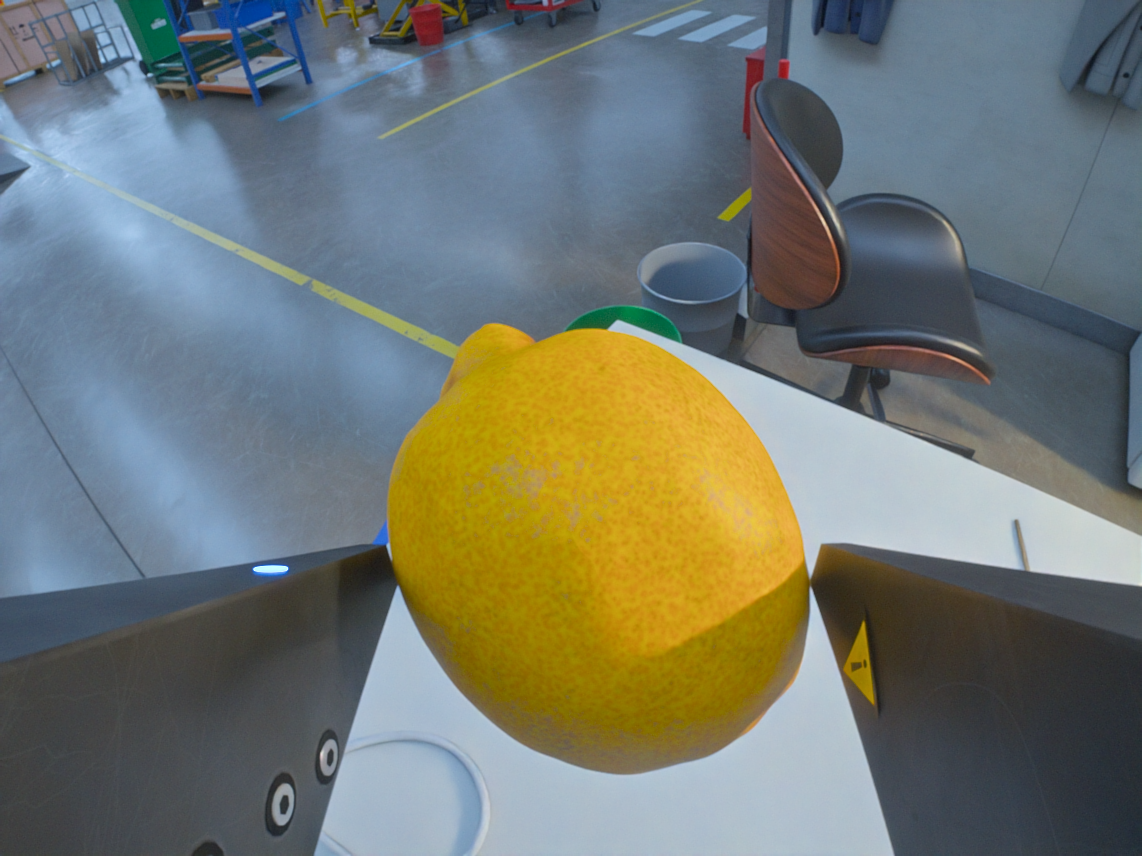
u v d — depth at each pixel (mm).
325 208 2644
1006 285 1769
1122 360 1611
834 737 380
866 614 89
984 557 459
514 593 88
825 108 1075
